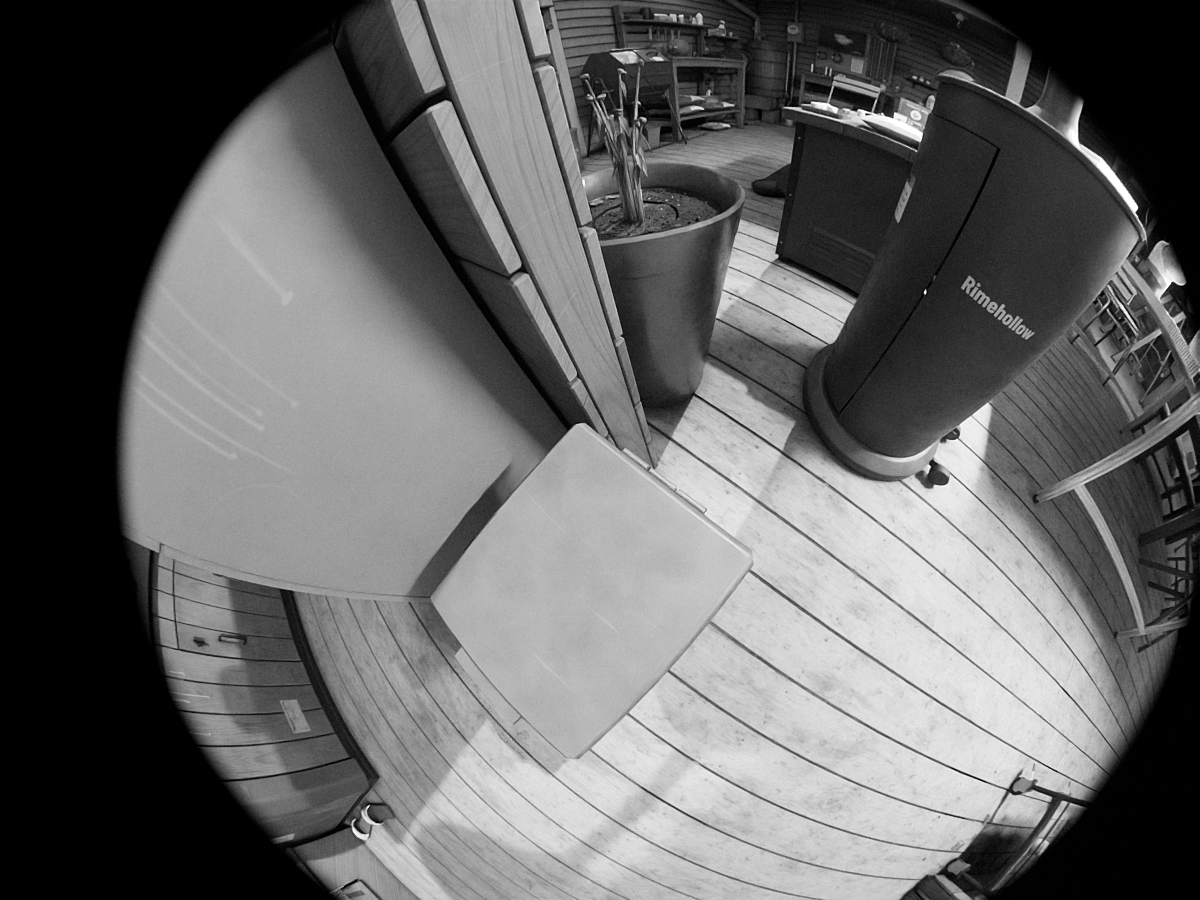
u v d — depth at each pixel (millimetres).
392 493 300
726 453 775
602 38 1014
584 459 310
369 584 313
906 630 556
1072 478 433
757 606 629
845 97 1832
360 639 618
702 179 461
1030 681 375
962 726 400
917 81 979
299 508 185
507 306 246
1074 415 690
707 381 861
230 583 334
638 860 361
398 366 235
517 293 206
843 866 265
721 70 1543
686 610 248
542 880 299
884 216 643
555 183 162
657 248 350
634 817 431
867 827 326
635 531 278
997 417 739
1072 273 114
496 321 321
